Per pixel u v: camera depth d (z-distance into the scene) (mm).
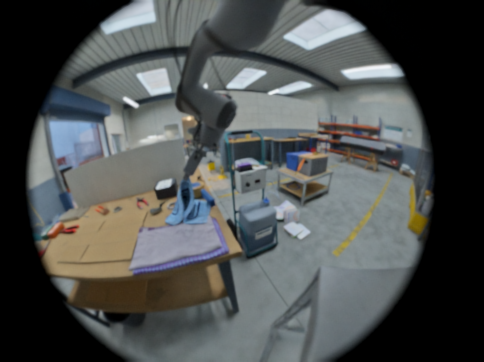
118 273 228
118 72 2091
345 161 3847
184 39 1792
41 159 753
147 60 1929
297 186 2095
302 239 1202
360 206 1444
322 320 108
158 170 746
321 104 5576
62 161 3526
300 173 1843
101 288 351
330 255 923
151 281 494
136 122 5744
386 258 591
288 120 3737
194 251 307
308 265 903
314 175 1711
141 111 5638
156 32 1292
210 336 479
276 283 822
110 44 995
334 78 3422
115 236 356
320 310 126
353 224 1179
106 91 2714
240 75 4942
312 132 4282
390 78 1485
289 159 2021
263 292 770
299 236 1222
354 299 114
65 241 269
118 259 265
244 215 1030
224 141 3252
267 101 3285
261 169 1035
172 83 4239
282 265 970
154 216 496
